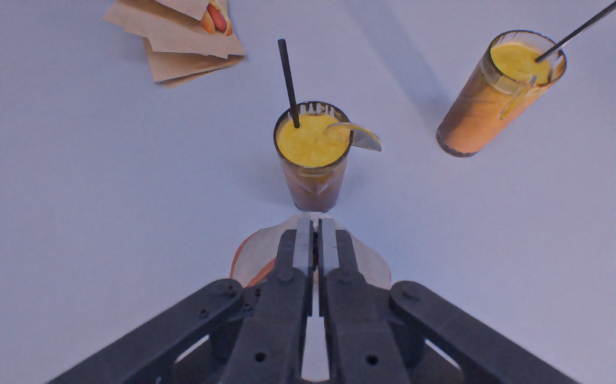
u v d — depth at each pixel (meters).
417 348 0.081
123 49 0.482
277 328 0.065
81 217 0.374
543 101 0.409
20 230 0.371
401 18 0.480
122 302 0.333
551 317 0.309
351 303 0.078
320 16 0.490
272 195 0.374
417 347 0.081
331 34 0.474
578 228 0.342
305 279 0.087
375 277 0.232
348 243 0.115
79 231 0.367
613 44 0.441
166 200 0.378
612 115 0.396
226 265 0.344
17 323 0.330
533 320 0.308
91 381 0.059
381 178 0.376
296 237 0.111
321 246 0.105
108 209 0.377
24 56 0.485
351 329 0.064
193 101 0.435
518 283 0.323
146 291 0.337
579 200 0.354
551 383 0.058
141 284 0.340
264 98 0.432
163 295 0.334
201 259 0.348
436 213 0.356
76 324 0.327
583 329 0.303
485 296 0.319
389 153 0.389
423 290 0.082
